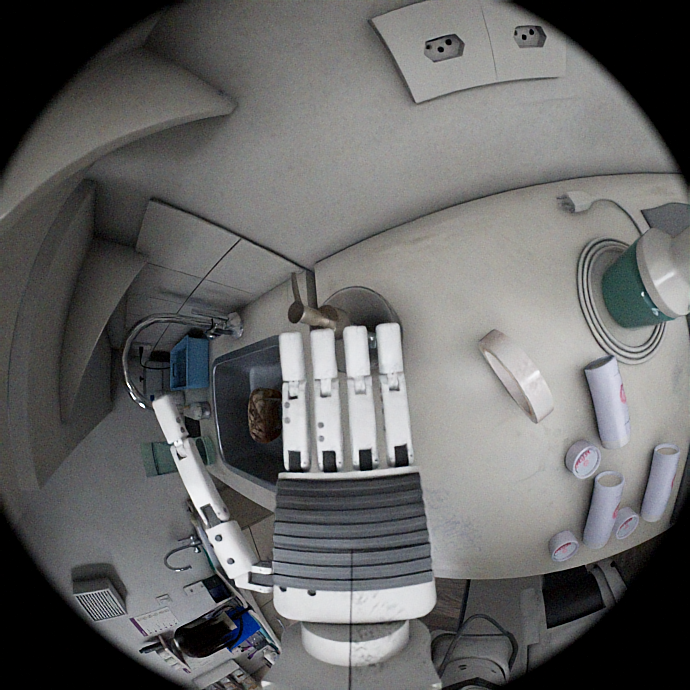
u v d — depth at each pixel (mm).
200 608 420
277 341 410
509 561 123
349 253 336
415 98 93
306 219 266
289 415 112
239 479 468
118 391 690
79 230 90
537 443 156
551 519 113
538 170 142
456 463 209
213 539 63
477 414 206
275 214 245
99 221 129
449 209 244
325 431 108
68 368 110
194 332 632
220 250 278
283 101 98
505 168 159
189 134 99
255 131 122
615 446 73
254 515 788
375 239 311
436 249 254
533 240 176
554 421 148
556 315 160
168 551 547
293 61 61
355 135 144
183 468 83
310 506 78
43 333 61
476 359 215
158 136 84
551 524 111
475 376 214
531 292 180
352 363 117
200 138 109
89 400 225
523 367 115
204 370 591
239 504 883
